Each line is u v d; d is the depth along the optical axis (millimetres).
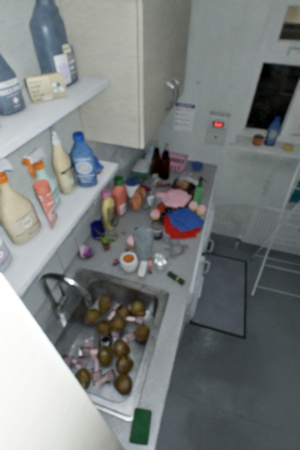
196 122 1936
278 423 1599
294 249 2402
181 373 1790
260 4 1397
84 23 890
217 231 2627
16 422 105
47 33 687
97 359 1132
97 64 969
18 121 606
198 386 1735
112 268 1336
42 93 694
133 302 1278
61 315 1119
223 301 2196
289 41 1605
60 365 135
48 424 136
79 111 1126
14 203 705
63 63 758
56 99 722
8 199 687
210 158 2101
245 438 1542
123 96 1023
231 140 1949
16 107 634
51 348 121
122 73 964
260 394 1710
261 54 1662
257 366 1835
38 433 127
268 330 2029
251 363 1849
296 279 2389
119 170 1753
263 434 1558
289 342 1965
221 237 2664
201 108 1857
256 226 2345
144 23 857
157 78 1131
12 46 735
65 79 784
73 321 1175
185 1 1307
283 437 1550
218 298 2215
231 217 2450
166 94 1345
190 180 1784
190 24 1547
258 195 2201
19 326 93
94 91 810
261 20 1440
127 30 866
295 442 1535
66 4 867
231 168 2106
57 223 851
